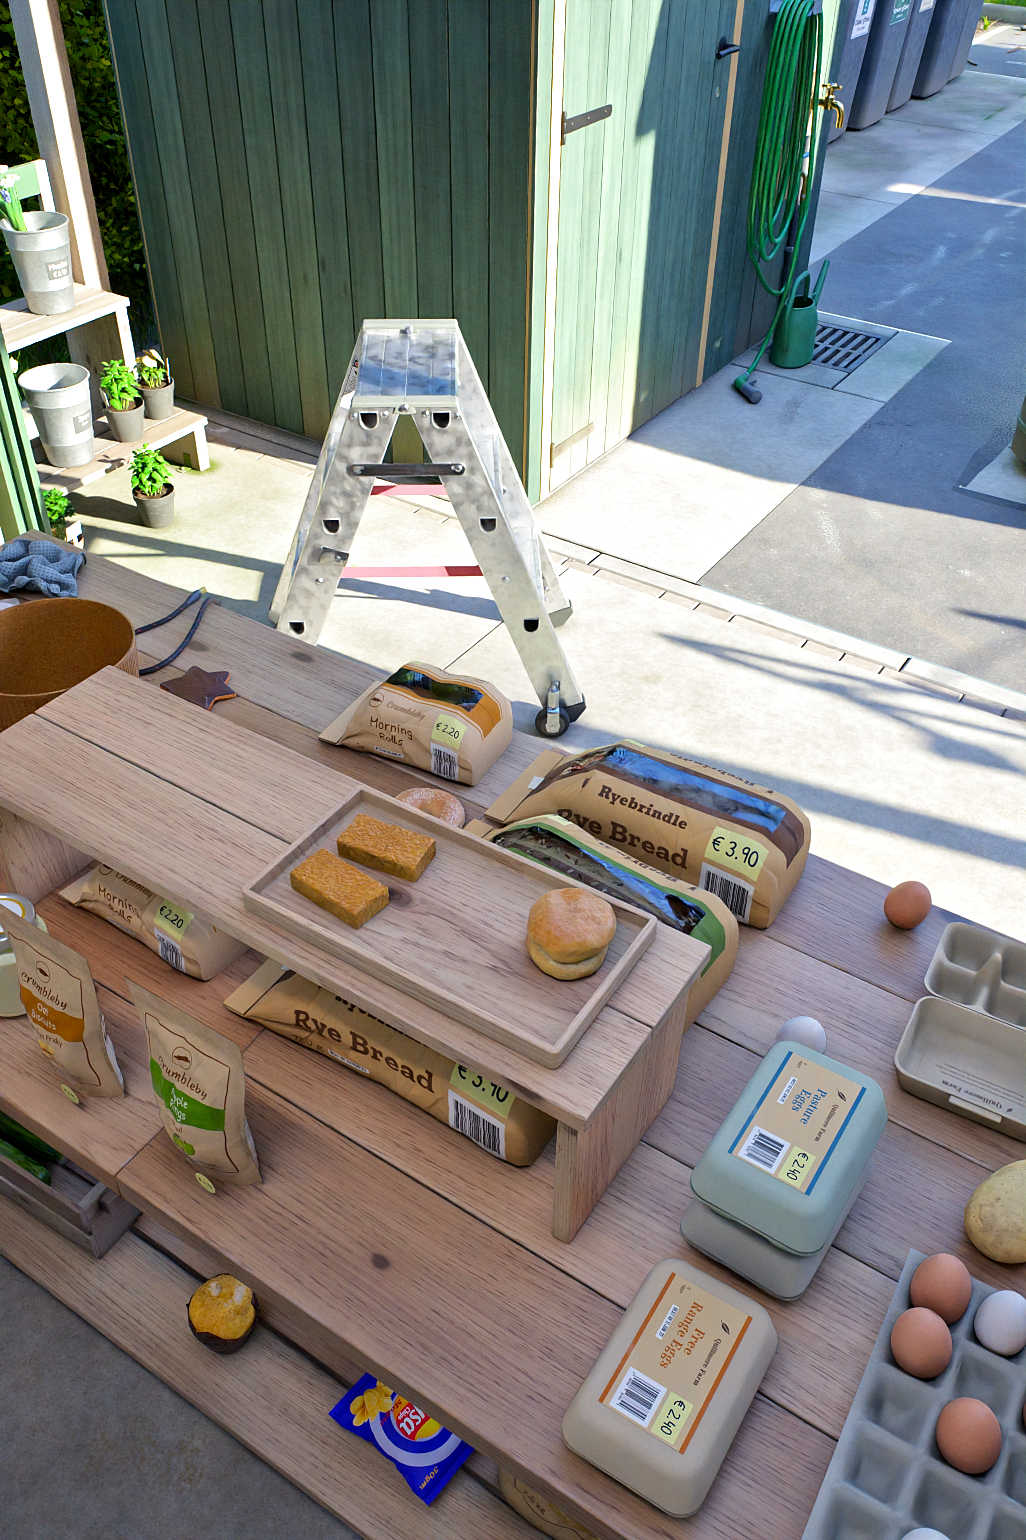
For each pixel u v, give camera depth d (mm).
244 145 3511
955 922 1247
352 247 3489
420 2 2988
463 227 3255
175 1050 982
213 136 3557
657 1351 879
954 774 2749
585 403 3693
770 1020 1194
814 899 1317
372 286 3522
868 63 6818
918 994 1220
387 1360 943
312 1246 1013
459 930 1012
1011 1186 995
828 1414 916
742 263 4271
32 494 2828
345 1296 981
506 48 2930
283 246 3625
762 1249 943
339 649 3089
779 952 1260
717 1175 916
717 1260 973
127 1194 1066
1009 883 2493
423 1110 1113
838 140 6919
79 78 4118
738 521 3615
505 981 972
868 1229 1029
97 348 3766
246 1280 1011
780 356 4454
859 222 5789
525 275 3228
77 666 1489
